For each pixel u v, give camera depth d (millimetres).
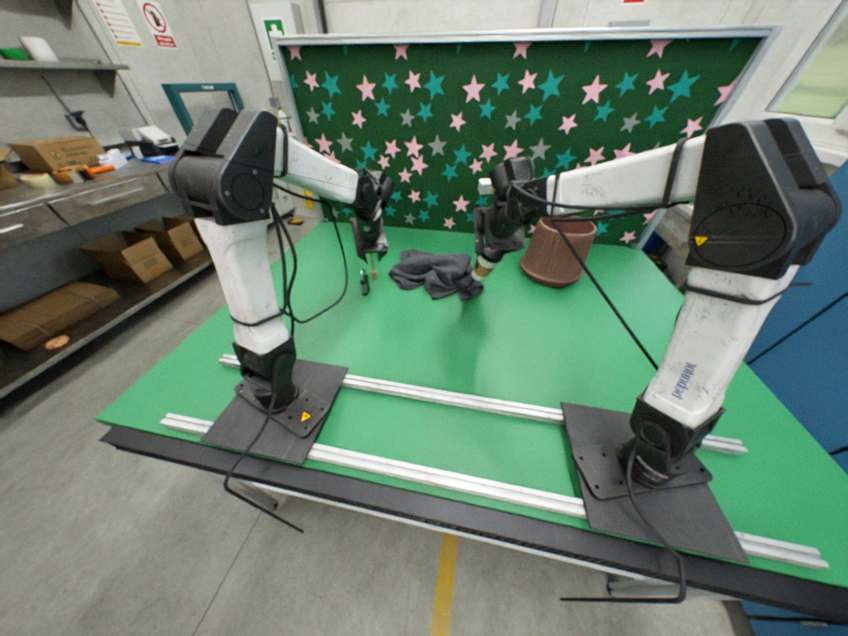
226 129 311
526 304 765
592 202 346
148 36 2148
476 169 952
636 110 771
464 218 1079
